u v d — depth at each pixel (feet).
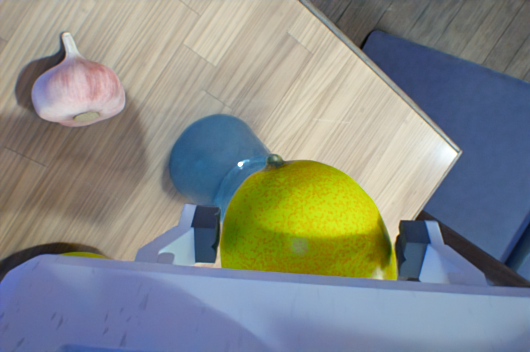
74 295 0.569
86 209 1.339
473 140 3.421
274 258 0.711
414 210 1.933
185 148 1.400
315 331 0.544
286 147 1.551
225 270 0.613
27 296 0.565
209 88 1.362
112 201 1.364
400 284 0.603
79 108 1.078
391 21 4.475
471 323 0.557
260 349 0.524
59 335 0.526
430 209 3.529
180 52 1.288
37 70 1.151
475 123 3.440
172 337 0.531
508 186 3.166
